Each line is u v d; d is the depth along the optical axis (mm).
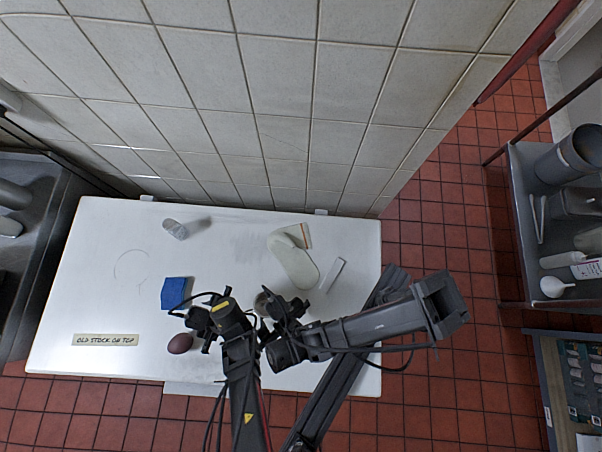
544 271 1509
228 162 919
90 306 832
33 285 874
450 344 1641
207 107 671
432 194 1900
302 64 534
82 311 828
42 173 932
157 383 1542
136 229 900
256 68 551
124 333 815
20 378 1533
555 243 1553
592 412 1342
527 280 1495
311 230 916
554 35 2116
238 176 1012
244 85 595
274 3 433
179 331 820
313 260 889
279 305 605
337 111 650
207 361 801
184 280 834
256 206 1293
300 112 663
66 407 1502
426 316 391
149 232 898
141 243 888
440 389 1575
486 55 491
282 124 711
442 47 482
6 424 1473
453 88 564
